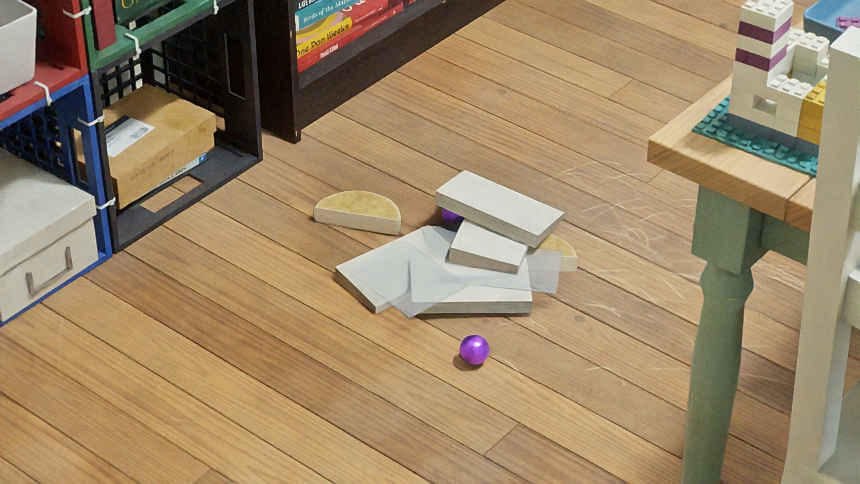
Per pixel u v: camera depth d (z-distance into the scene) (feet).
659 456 7.934
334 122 10.030
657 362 8.430
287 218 9.322
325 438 8.024
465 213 8.974
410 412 8.159
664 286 8.879
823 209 5.082
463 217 9.174
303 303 8.781
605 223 9.288
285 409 8.174
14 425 8.091
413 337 8.572
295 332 8.601
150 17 9.754
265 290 8.853
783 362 8.430
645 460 7.914
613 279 8.922
